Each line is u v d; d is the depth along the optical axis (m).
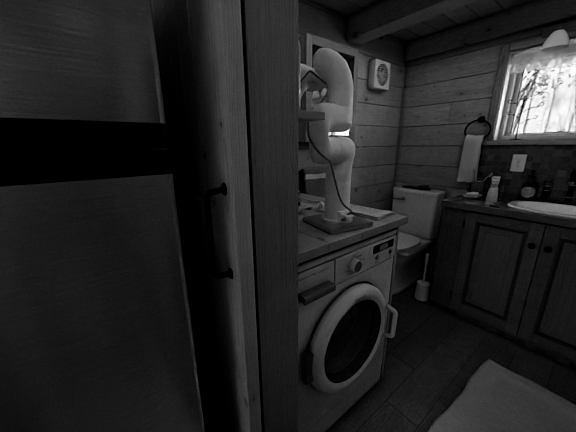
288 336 0.710
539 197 1.667
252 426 0.672
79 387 0.451
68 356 0.431
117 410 0.499
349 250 0.912
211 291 0.774
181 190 0.818
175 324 0.539
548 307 1.394
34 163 0.359
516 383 1.282
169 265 0.507
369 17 1.565
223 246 0.599
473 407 1.167
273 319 0.661
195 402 0.611
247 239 0.544
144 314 0.494
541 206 1.575
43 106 0.354
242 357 0.623
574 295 1.302
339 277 0.904
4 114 0.333
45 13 0.337
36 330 0.398
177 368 0.563
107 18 0.376
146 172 0.448
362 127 2.016
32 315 0.392
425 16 1.404
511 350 1.505
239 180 0.504
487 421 1.113
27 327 0.391
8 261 0.364
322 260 0.831
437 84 2.034
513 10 1.597
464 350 1.509
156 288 0.499
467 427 1.090
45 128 0.359
